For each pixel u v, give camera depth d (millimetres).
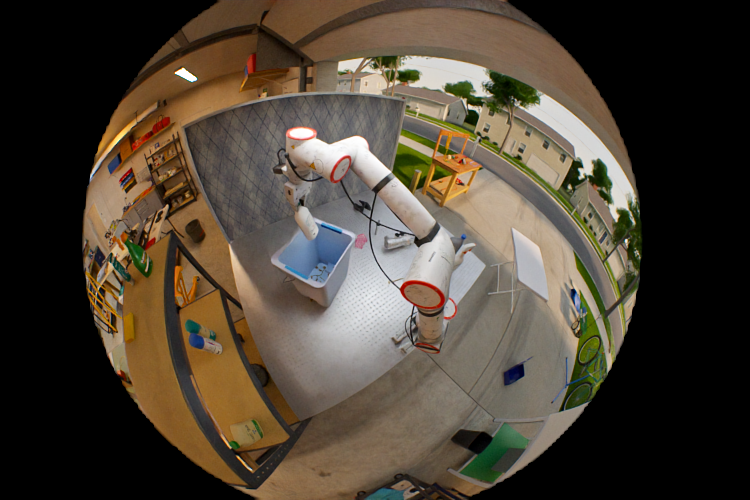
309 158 373
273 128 804
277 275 990
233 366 496
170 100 954
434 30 191
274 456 151
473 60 278
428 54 391
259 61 539
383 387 1250
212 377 413
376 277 1066
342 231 830
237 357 532
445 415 984
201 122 480
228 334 593
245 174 886
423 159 5160
